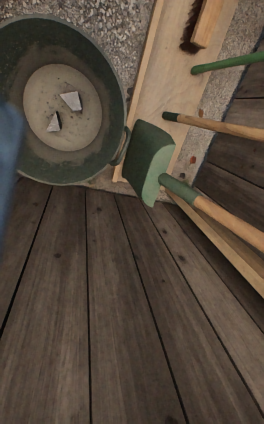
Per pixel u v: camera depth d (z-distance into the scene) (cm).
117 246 60.4
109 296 43.4
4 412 24.1
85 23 67.8
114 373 30.8
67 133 84.0
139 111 83.4
